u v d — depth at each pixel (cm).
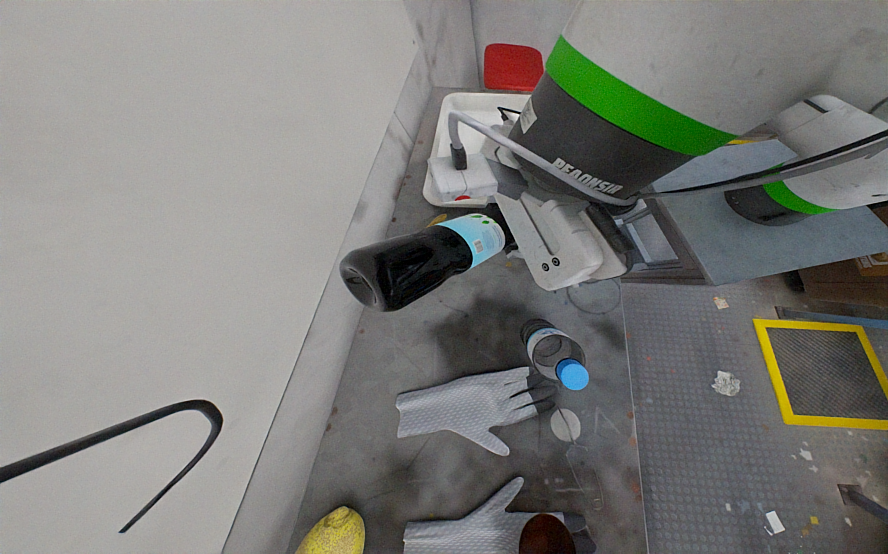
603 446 34.6
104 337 13.4
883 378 111.6
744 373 112.1
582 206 16.7
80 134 12.0
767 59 6.4
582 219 15.7
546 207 16.6
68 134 11.7
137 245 14.3
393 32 39.7
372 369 37.9
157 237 15.0
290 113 23.1
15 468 7.9
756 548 89.0
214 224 17.9
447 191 13.1
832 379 111.0
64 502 12.6
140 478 15.3
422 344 39.5
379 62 36.6
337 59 28.3
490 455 33.9
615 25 7.3
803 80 6.9
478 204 45.0
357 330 40.1
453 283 43.6
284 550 29.7
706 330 119.4
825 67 6.3
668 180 50.1
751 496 94.8
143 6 13.6
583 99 9.1
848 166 32.0
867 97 6.2
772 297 126.6
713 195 48.8
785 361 113.7
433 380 37.4
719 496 94.6
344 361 38.1
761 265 43.0
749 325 120.7
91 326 12.9
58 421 12.2
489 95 56.9
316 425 33.2
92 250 12.7
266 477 26.3
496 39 112.7
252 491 24.8
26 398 11.3
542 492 32.4
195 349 17.5
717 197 48.6
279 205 22.8
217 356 18.9
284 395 27.6
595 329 40.9
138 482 15.2
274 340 23.7
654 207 51.0
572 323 41.2
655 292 126.5
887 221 93.6
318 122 26.4
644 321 120.5
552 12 100.2
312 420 32.4
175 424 16.8
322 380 33.5
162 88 14.6
